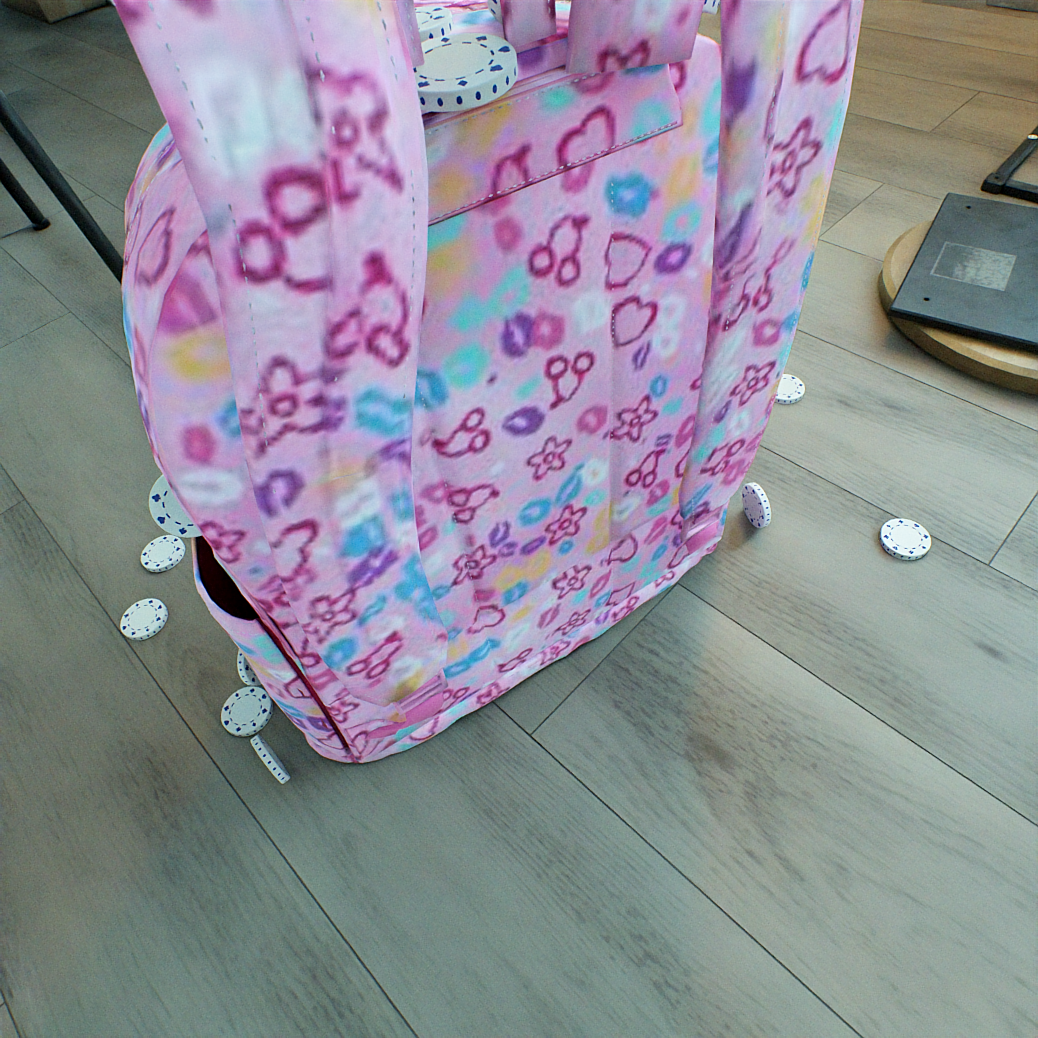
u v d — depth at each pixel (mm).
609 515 460
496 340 312
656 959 433
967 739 496
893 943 425
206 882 487
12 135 789
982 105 1095
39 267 1066
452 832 493
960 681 523
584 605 519
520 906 459
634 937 442
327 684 413
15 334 954
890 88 1164
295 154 160
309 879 482
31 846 514
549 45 244
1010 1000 402
